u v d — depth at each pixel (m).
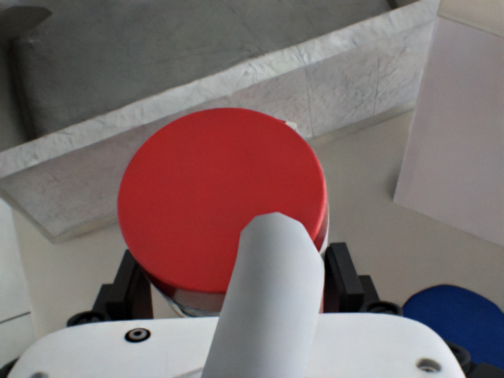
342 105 0.406
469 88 0.296
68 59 0.498
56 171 0.352
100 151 0.351
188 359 0.141
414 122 0.341
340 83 0.383
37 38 0.505
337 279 0.204
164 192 0.203
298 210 0.198
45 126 0.474
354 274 0.205
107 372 0.138
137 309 0.203
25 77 0.494
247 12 0.504
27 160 0.340
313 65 0.355
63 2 0.488
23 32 0.498
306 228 0.195
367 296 0.208
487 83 0.287
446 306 0.401
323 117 0.411
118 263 0.432
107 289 0.215
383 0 0.500
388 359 0.142
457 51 0.278
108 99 0.480
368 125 0.456
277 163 0.206
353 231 0.429
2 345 1.192
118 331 0.153
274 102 0.374
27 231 0.446
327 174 0.447
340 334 0.150
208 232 0.196
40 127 0.474
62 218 0.399
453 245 0.420
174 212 0.200
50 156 0.340
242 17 0.502
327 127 0.425
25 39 0.503
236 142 0.210
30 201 0.369
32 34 0.503
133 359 0.142
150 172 0.207
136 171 0.207
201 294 0.189
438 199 0.403
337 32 0.359
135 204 0.202
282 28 0.495
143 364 0.140
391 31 0.357
